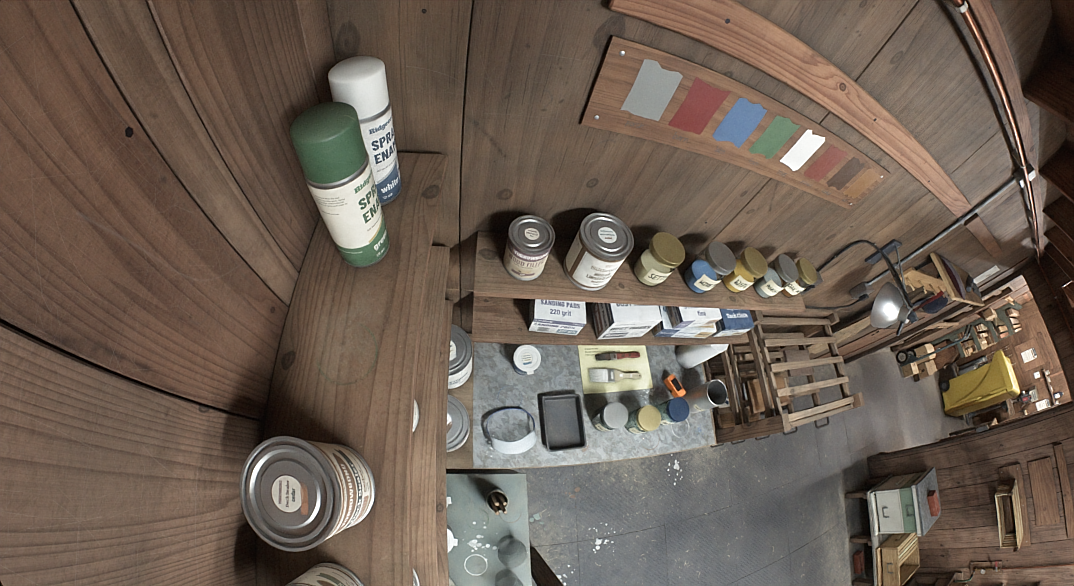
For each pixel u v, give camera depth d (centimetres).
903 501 150.2
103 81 6.2
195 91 13.5
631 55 36.7
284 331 31.1
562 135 49.8
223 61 15.2
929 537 136.3
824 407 102.5
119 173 9.1
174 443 13.6
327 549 22.2
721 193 62.0
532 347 113.3
